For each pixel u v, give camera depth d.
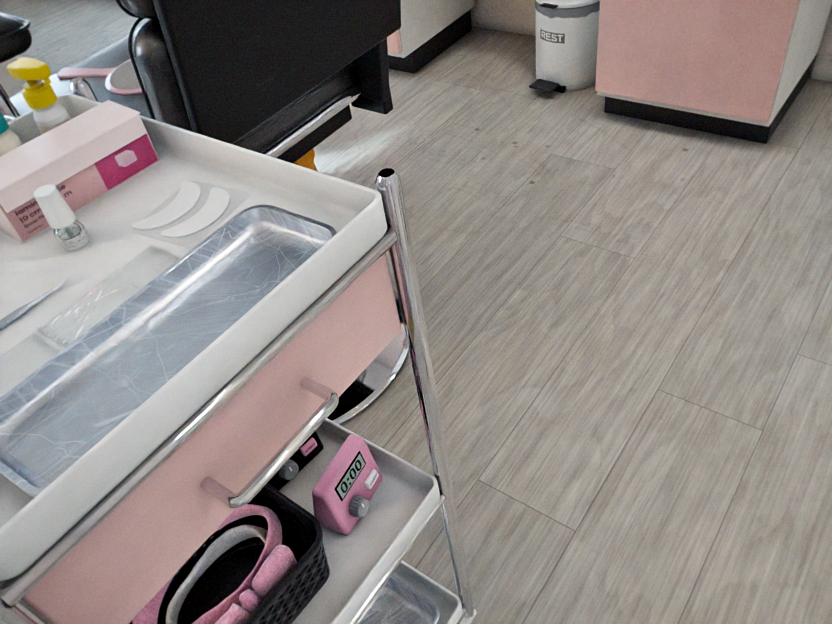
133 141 0.596
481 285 1.638
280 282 0.480
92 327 0.448
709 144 1.927
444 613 0.971
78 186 0.573
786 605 1.052
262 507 0.703
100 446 0.363
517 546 1.169
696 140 1.949
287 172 0.544
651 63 1.864
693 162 1.878
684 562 1.115
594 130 2.054
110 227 0.557
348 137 2.208
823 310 1.451
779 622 1.036
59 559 0.366
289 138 1.058
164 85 0.799
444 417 1.378
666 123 2.024
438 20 2.469
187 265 0.491
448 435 1.346
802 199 1.711
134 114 0.587
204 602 0.711
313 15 0.910
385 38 1.063
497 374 1.439
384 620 0.973
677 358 1.410
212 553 0.710
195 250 0.494
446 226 1.817
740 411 1.302
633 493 1.211
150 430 0.386
